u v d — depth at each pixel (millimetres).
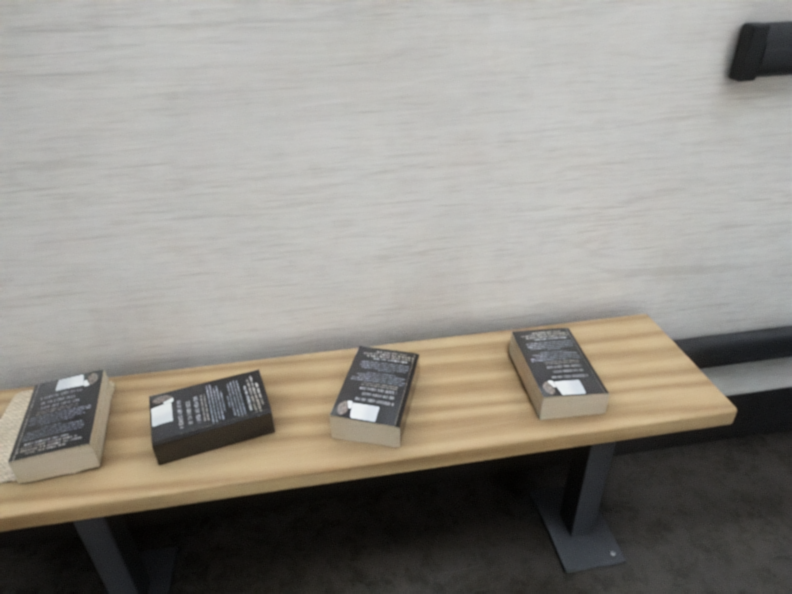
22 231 897
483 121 925
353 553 1218
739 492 1325
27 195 870
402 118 901
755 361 1292
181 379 1015
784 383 1387
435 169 955
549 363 955
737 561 1183
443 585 1155
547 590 1141
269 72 835
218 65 819
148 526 1285
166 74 814
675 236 1106
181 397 906
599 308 1169
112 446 887
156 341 1041
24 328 985
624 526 1257
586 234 1070
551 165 985
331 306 1062
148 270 966
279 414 937
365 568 1189
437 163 950
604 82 924
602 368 1014
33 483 830
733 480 1353
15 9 746
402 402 891
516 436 885
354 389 913
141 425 923
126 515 1256
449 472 1354
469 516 1287
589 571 1172
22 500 806
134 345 1038
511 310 1135
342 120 888
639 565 1181
